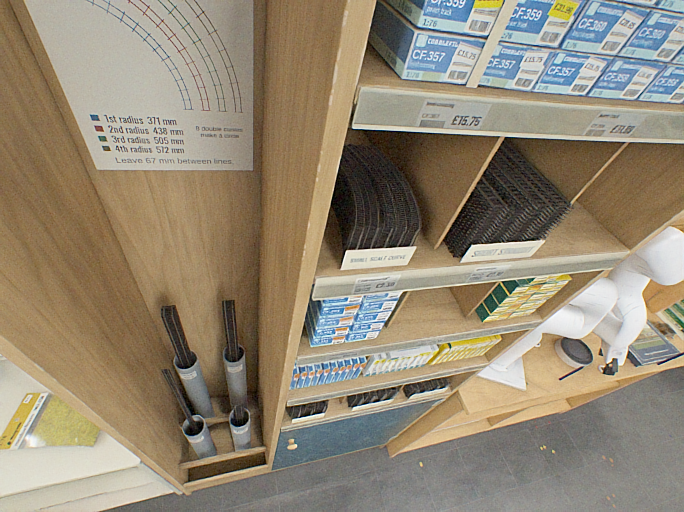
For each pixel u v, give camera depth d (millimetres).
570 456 1781
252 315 1096
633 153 534
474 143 371
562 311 924
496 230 435
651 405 2076
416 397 1005
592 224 579
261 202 728
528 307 675
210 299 976
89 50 466
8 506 993
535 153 497
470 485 1604
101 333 600
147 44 475
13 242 378
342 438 1217
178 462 1179
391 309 536
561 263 519
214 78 529
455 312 683
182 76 516
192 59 502
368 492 1512
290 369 596
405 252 413
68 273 497
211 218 746
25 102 427
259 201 741
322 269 406
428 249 463
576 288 638
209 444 1215
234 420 1203
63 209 498
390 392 941
